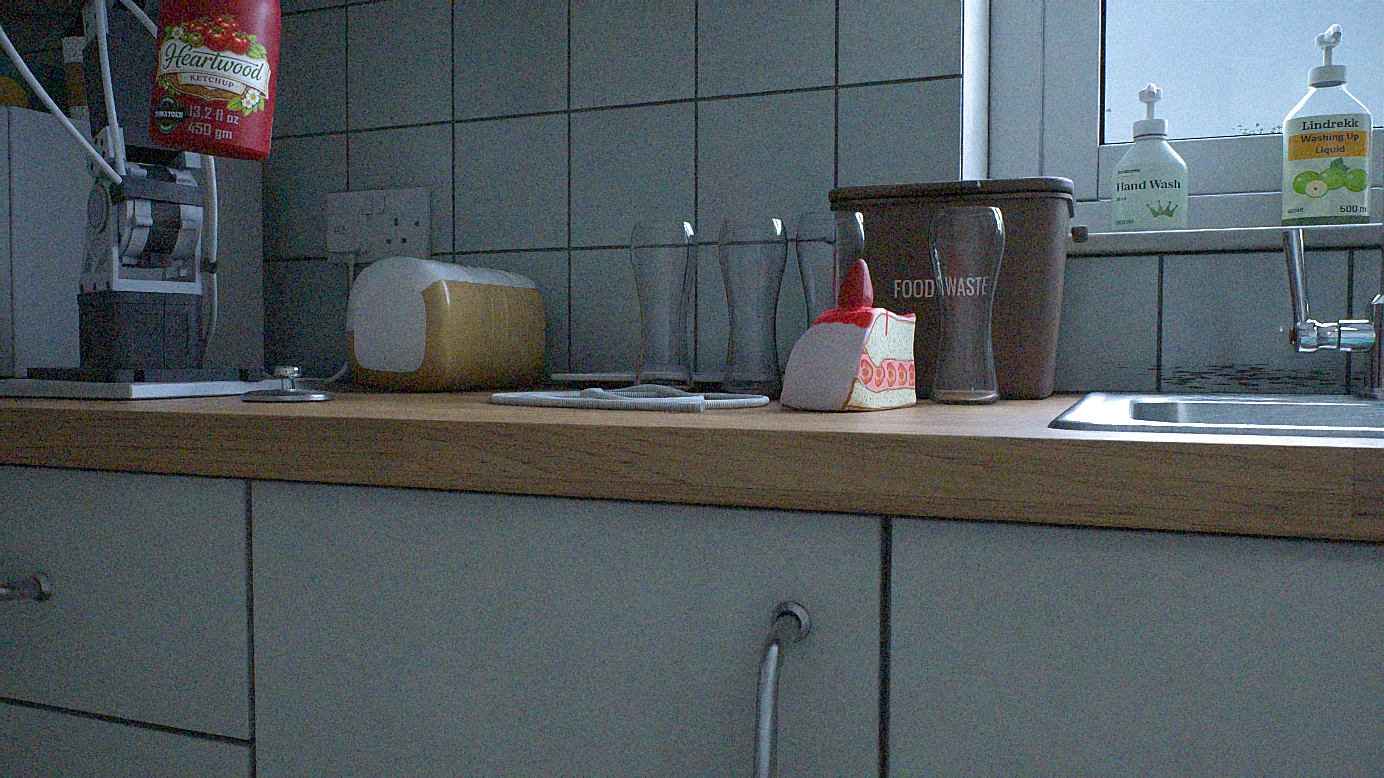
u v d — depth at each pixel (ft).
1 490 2.523
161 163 3.243
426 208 4.252
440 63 4.232
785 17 3.712
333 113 4.432
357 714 2.162
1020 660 1.684
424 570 2.089
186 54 2.424
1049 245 2.875
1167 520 1.532
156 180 3.051
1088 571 1.642
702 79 3.832
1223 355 3.249
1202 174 3.827
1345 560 1.515
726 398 2.758
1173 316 3.297
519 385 3.768
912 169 3.573
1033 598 1.673
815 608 1.803
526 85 4.095
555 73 4.048
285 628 2.222
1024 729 1.685
